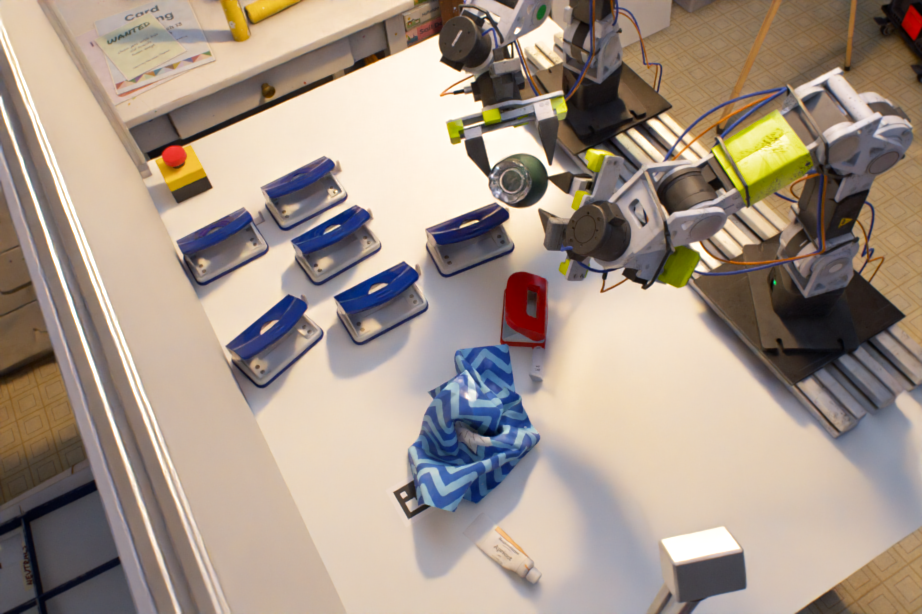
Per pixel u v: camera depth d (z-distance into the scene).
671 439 1.074
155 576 0.278
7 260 1.777
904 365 1.063
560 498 1.042
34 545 1.045
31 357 2.097
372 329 1.194
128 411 0.316
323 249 1.292
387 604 0.987
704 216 0.821
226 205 1.381
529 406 1.119
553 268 1.247
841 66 2.461
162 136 1.706
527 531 1.022
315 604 0.719
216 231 1.246
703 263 1.188
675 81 2.488
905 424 1.058
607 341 1.166
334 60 1.766
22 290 1.859
